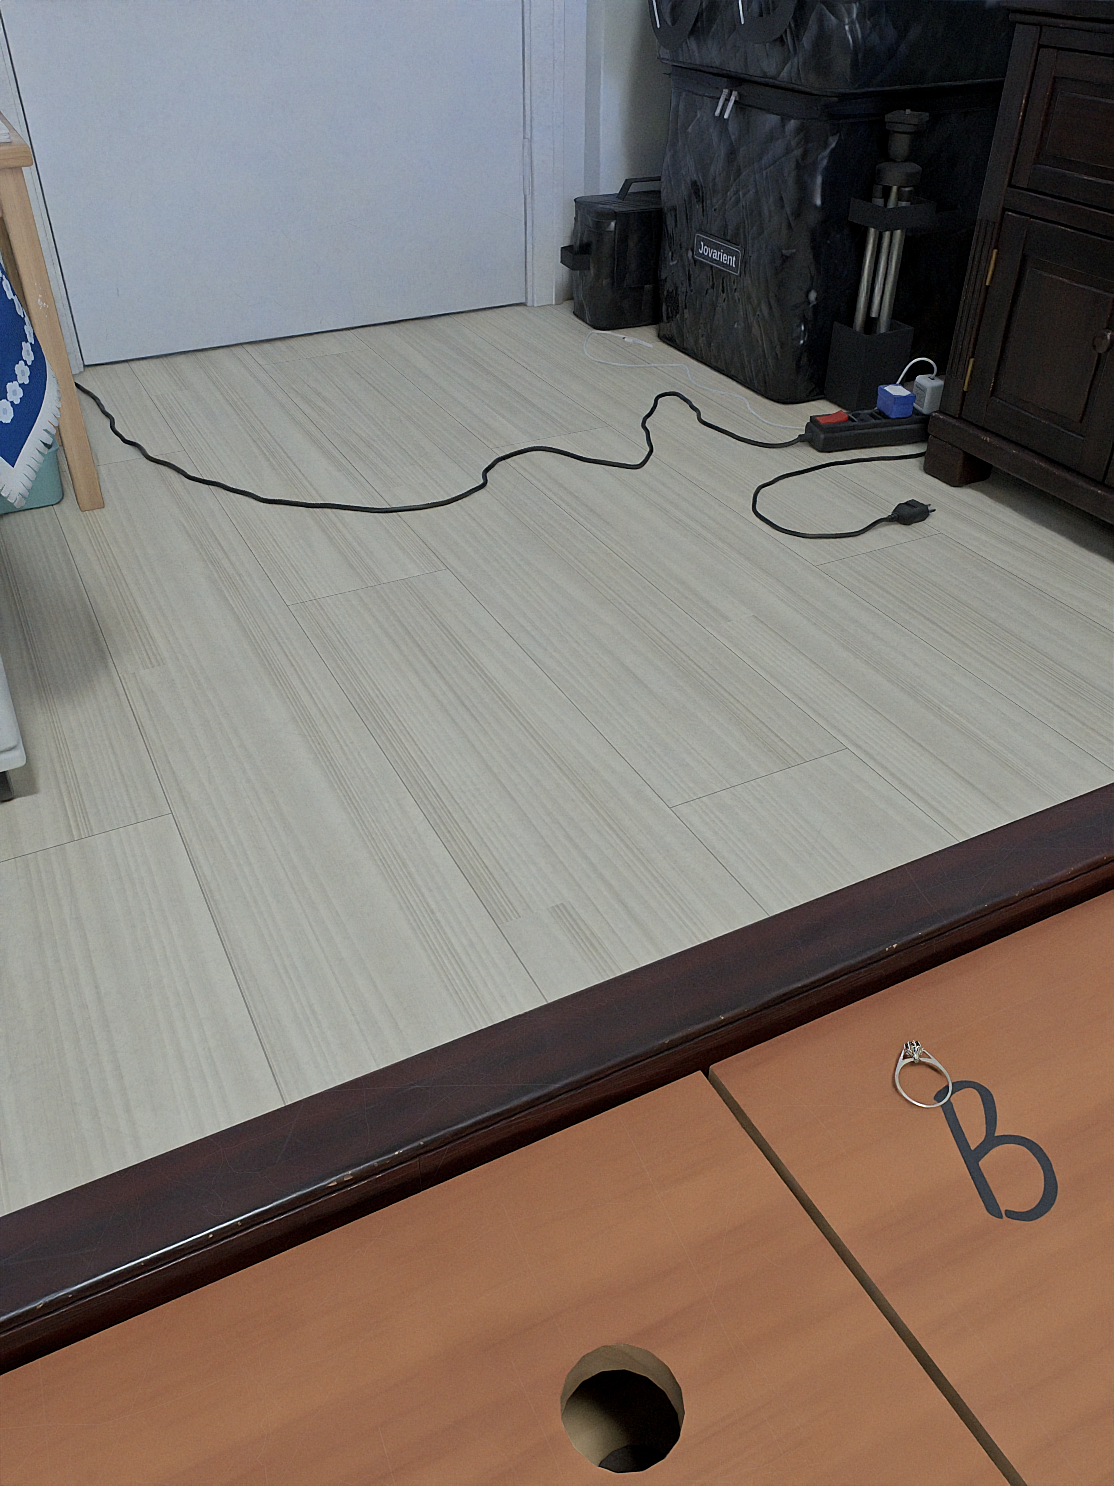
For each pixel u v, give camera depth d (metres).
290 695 1.157
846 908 0.447
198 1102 0.772
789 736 1.104
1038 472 1.415
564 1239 0.358
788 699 1.153
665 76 2.036
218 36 1.756
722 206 1.780
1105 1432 0.314
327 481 1.568
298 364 1.945
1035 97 1.294
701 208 1.830
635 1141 0.386
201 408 1.783
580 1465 0.307
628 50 1.983
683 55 1.723
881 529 1.455
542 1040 0.396
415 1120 0.370
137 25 1.703
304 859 0.964
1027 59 1.285
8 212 1.280
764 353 1.789
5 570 1.365
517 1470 0.306
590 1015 0.404
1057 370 1.367
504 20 1.926
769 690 1.166
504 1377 0.325
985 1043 0.418
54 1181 0.725
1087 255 1.290
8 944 0.886
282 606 1.299
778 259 1.694
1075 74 1.244
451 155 2.003
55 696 1.155
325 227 1.971
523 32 1.951
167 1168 0.356
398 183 1.987
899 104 1.598
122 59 1.716
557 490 1.546
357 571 1.365
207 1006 0.838
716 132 1.748
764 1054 0.414
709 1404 0.319
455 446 1.665
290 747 1.088
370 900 0.925
